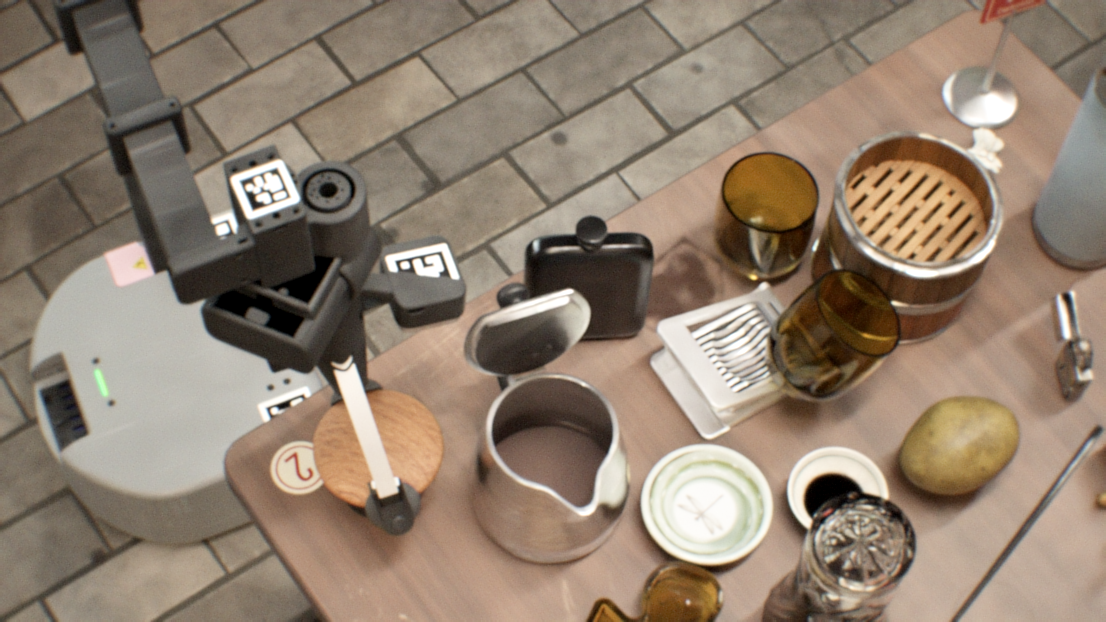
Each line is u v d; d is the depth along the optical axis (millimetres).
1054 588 1319
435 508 1338
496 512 1275
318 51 2507
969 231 1381
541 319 1218
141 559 2108
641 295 1358
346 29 2529
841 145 1521
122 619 2067
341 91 2474
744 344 1403
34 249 2323
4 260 2313
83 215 2356
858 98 1548
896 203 1393
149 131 1028
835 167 1509
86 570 2099
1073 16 2591
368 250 1068
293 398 2045
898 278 1337
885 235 1376
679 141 2447
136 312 2096
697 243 1465
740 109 2480
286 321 1033
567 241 1307
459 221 2367
